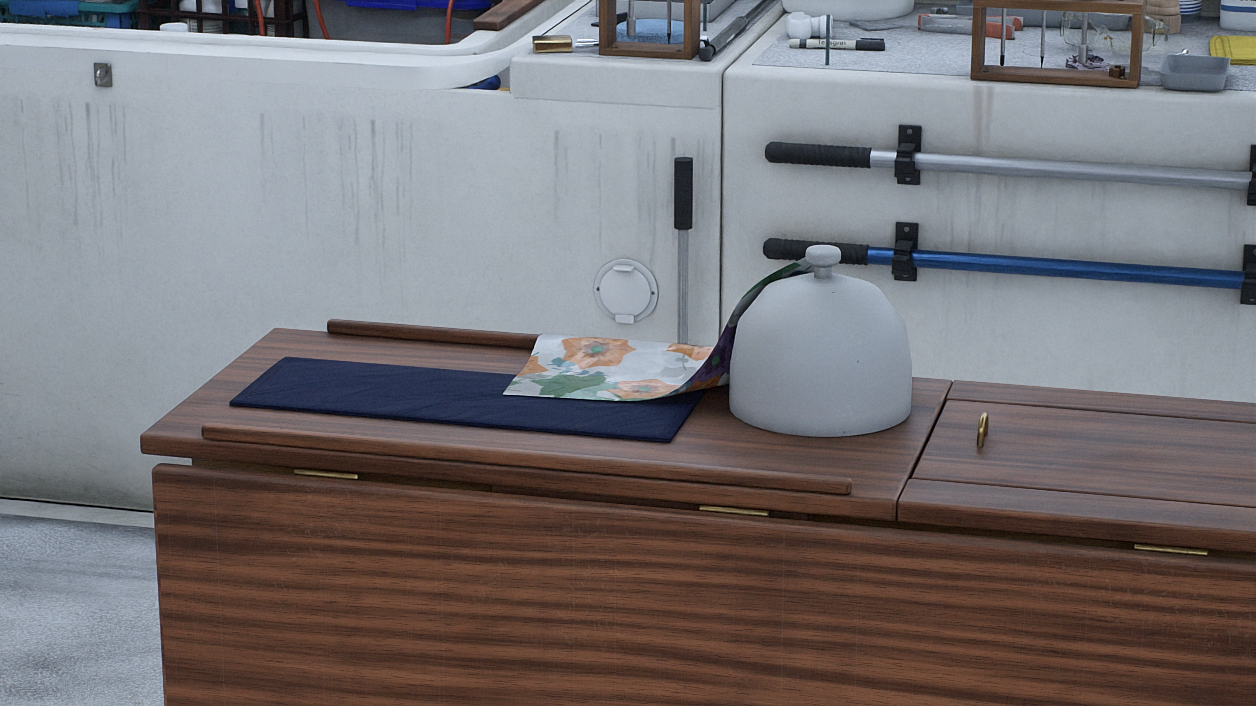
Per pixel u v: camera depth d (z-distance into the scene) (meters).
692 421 2.619
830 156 3.992
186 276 4.334
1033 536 2.451
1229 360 3.975
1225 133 3.882
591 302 4.184
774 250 4.052
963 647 2.423
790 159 4.008
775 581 2.447
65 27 4.350
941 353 4.075
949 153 3.985
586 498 2.514
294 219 4.261
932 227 4.023
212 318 4.344
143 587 4.178
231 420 2.622
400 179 4.200
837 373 2.561
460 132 4.155
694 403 2.653
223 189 4.275
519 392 2.679
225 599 2.587
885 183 4.020
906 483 2.466
